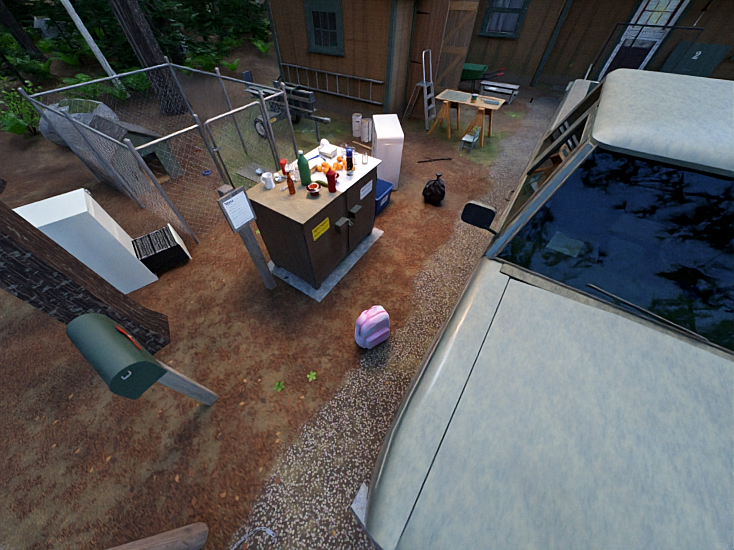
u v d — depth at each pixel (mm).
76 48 7848
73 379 2357
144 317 2425
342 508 1787
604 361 1106
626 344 1144
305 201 2302
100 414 2173
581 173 1991
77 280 1832
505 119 6000
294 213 2195
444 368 1168
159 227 3689
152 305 2855
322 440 2040
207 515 1771
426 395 1114
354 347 2525
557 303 1309
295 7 5254
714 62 5844
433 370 1179
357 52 5153
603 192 1975
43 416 2167
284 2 5306
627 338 1160
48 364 2447
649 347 1132
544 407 1033
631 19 6109
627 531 806
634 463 899
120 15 5036
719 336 1207
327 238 2603
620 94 1580
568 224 2197
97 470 1934
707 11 5436
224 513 1777
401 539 885
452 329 1292
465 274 3090
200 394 2027
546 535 822
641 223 2434
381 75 5183
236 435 2067
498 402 1062
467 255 3286
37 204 2349
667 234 2335
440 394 1108
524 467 929
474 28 7355
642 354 1115
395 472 971
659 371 1071
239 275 3114
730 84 1622
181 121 6111
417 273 3107
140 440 2052
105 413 2177
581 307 1283
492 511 872
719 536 789
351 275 3097
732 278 1830
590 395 1035
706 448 913
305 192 2390
